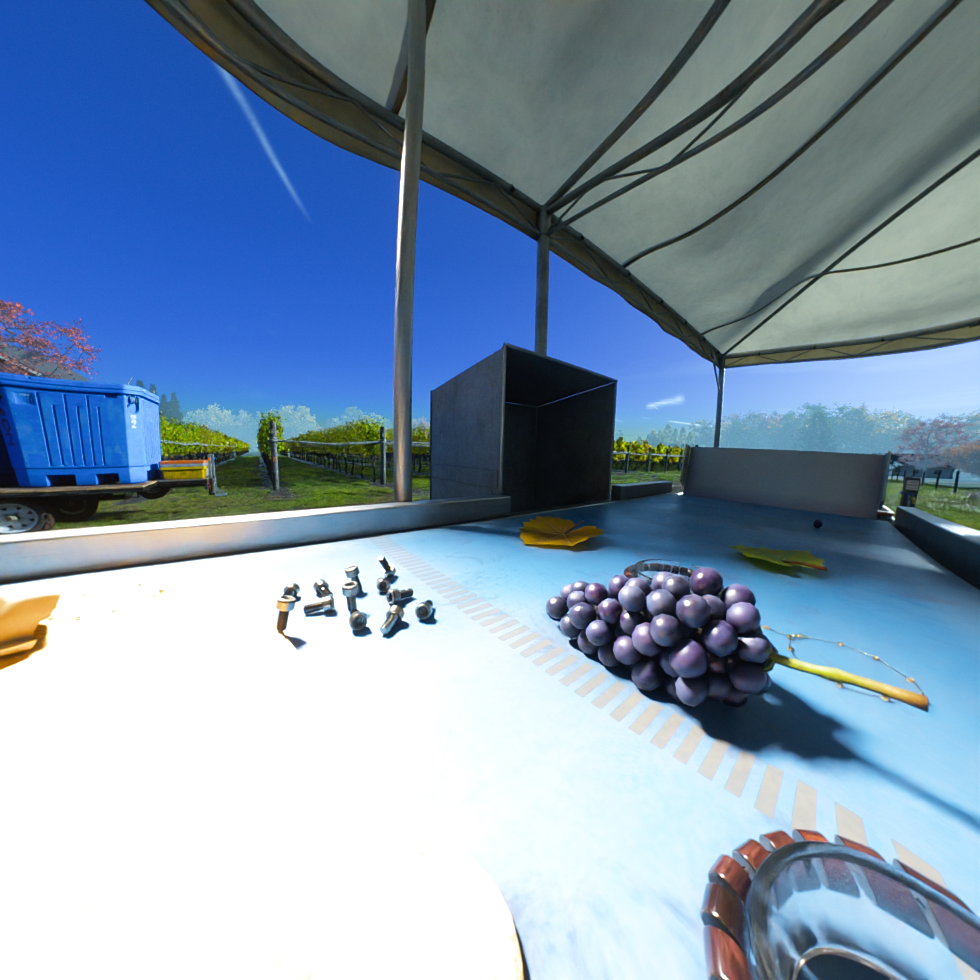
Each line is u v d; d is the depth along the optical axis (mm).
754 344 2908
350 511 363
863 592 218
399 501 439
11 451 2722
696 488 906
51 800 70
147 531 243
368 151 910
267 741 94
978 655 140
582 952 51
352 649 157
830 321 2218
